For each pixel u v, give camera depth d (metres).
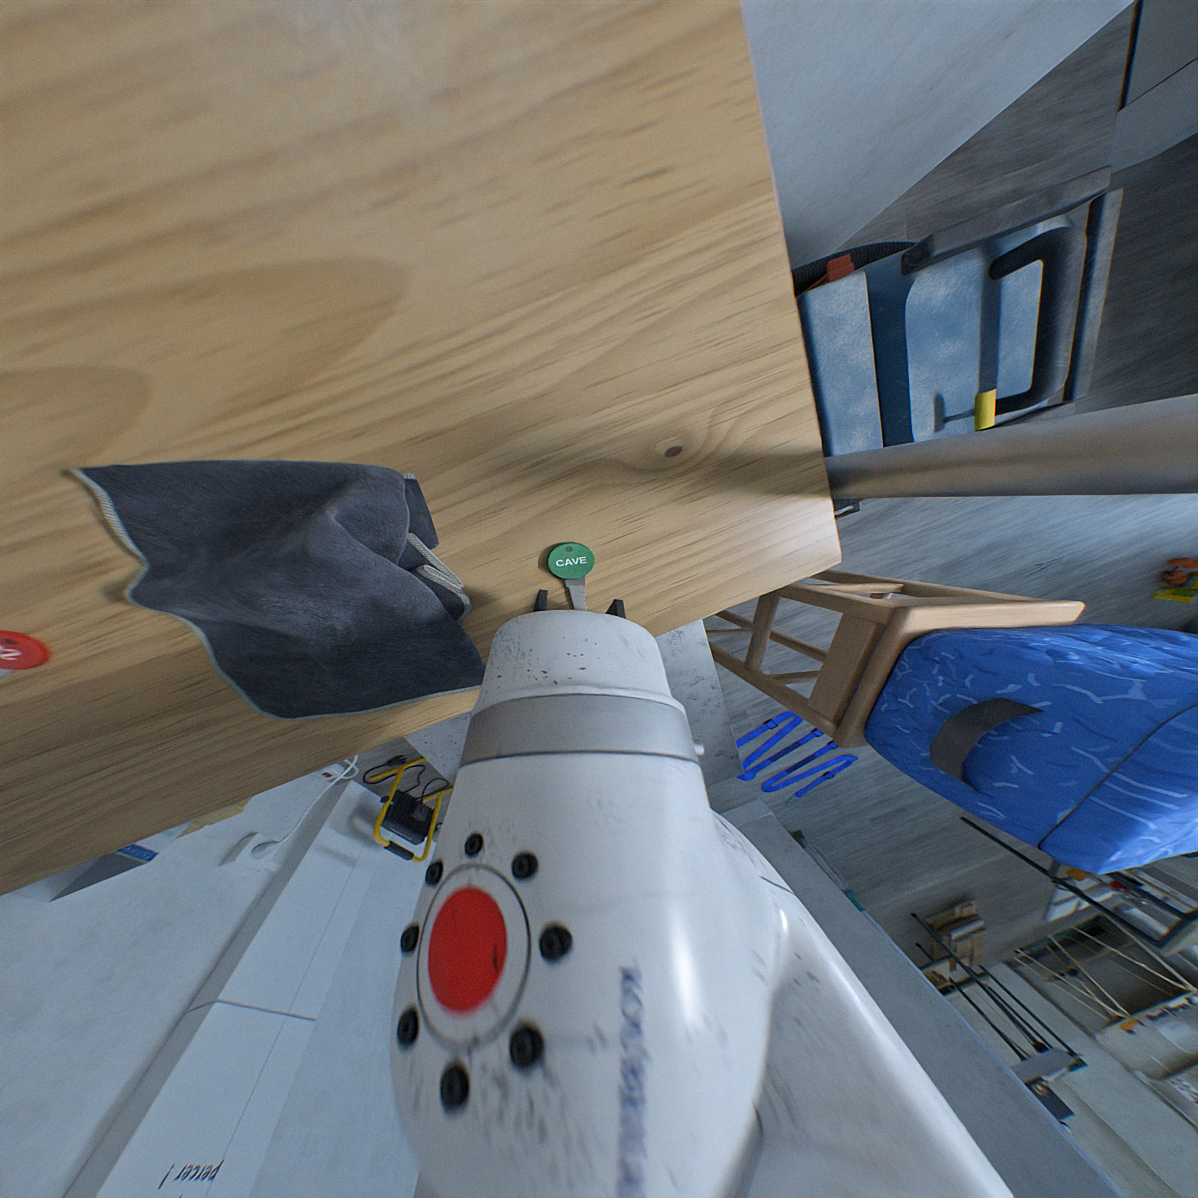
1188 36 0.663
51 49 0.094
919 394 0.406
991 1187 0.068
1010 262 0.345
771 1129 0.079
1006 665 0.293
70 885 0.556
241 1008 0.652
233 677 0.177
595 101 0.116
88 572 0.149
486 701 0.109
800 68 0.273
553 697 0.098
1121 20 0.691
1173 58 0.683
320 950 0.812
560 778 0.081
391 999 0.933
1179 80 0.690
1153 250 0.899
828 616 1.257
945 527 1.175
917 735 0.357
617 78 0.115
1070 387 0.419
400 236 0.122
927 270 0.354
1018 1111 0.812
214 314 0.122
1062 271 0.325
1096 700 0.249
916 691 0.355
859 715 0.425
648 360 0.152
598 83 0.115
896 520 1.125
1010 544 1.265
